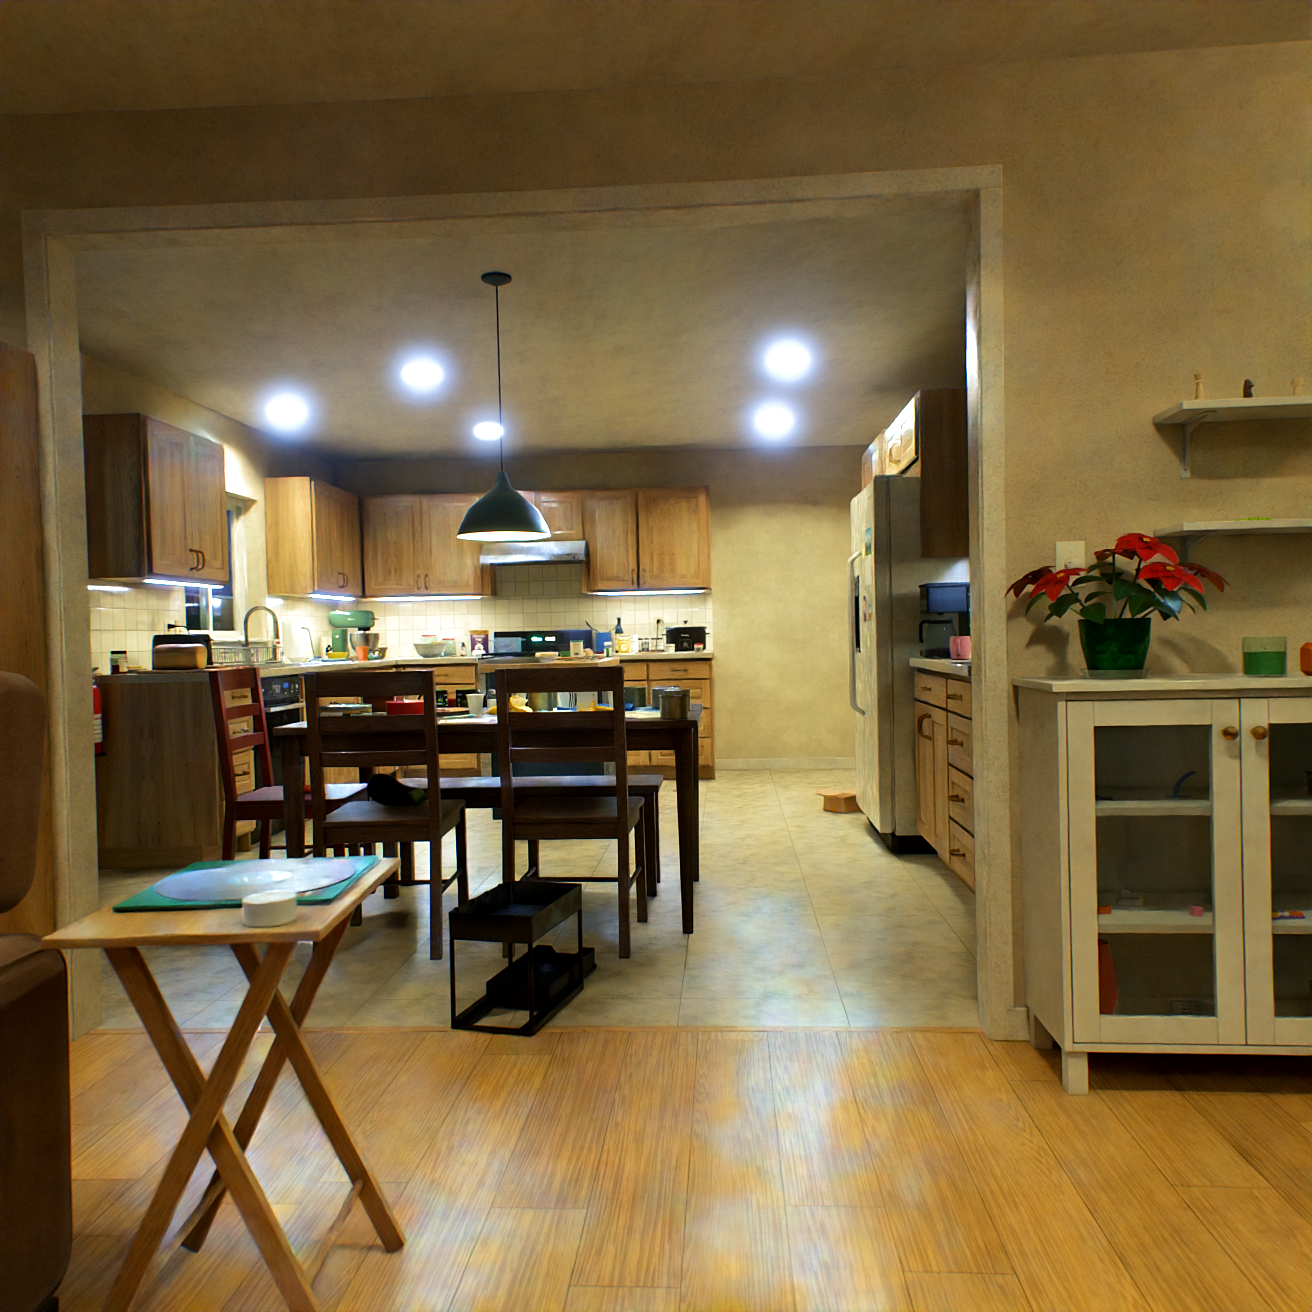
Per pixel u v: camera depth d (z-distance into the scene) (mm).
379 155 2853
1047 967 2567
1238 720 2414
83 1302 1789
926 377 6104
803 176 2773
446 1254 1886
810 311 4791
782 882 4582
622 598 8386
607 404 6604
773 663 8329
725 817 6223
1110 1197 2029
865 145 2771
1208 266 2723
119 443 5160
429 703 3573
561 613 8420
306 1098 2538
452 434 7462
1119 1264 1820
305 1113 2459
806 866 4882
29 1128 1592
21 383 2854
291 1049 1888
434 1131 2350
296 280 4242
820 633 8301
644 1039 2846
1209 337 2726
